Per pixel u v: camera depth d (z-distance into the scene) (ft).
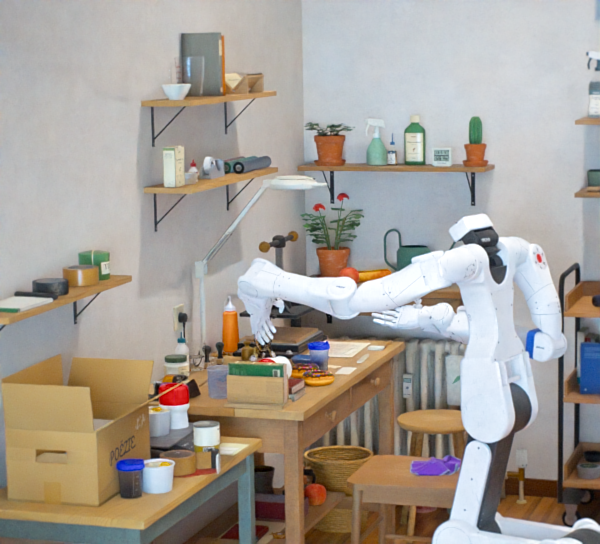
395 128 22.924
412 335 23.274
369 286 15.736
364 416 23.073
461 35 22.465
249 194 21.301
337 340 20.668
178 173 18.131
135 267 17.985
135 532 14.168
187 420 16.765
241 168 19.662
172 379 17.494
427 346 22.698
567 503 21.391
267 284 16.182
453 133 22.689
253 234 21.486
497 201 22.641
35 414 14.488
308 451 21.835
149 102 17.953
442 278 15.641
